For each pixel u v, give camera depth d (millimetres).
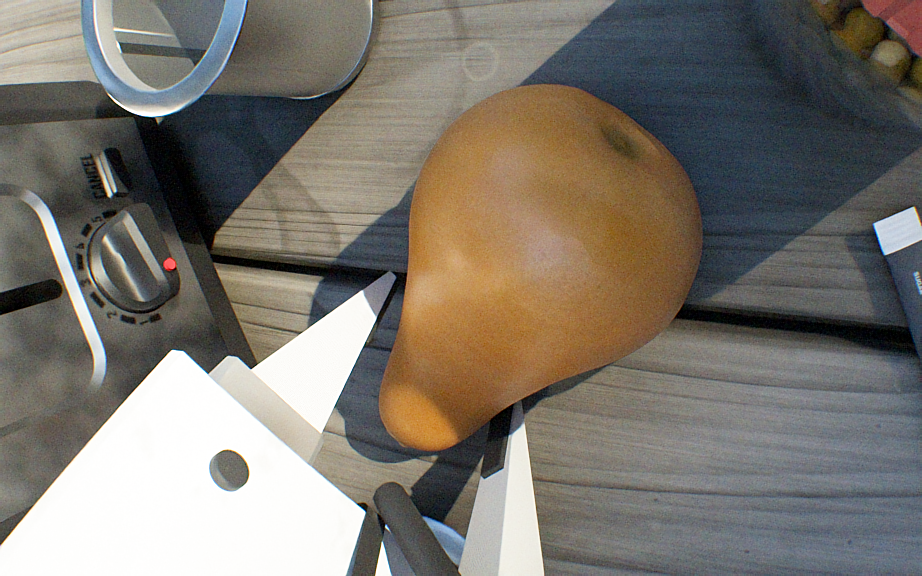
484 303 130
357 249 215
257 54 153
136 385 177
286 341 234
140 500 75
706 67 164
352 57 191
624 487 196
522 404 203
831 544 174
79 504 68
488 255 125
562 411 199
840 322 186
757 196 166
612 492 198
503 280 125
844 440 168
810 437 172
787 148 161
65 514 66
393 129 202
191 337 201
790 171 161
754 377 175
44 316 161
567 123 129
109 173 192
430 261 137
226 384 109
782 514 178
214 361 205
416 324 156
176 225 212
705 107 167
